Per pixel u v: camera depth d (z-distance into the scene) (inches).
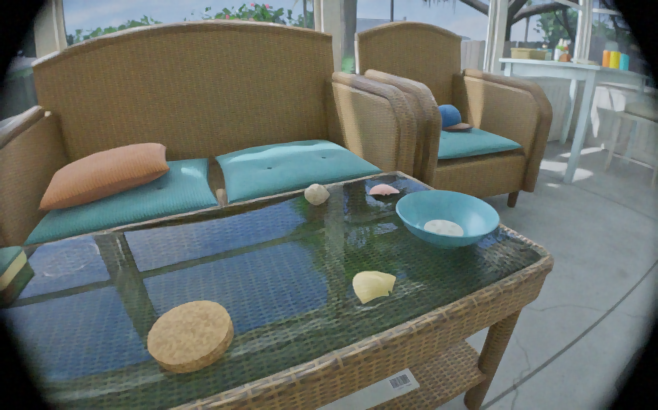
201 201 36.79
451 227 20.54
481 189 55.36
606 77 63.00
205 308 14.50
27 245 30.90
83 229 31.90
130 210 34.11
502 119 59.35
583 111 64.42
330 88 58.41
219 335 13.00
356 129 52.10
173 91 50.41
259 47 53.93
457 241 17.56
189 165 46.18
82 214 32.73
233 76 53.60
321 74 59.96
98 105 46.34
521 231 53.18
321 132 63.21
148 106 49.50
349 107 52.81
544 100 50.44
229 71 53.09
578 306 35.98
